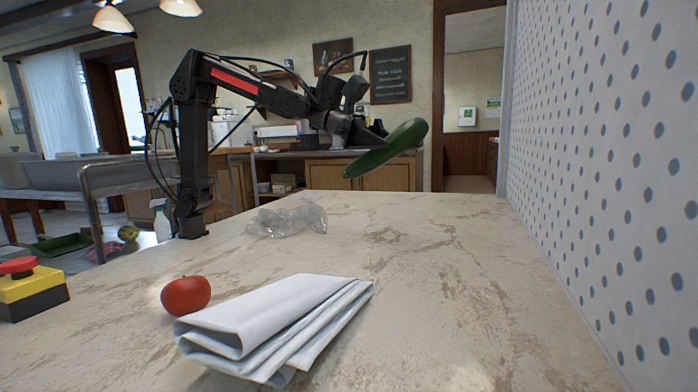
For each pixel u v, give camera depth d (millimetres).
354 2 2883
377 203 1072
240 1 3290
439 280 496
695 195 201
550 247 522
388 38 2846
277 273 550
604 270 324
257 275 546
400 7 2754
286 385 292
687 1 214
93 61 4402
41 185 1252
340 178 2638
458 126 6818
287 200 1199
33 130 4798
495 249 612
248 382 305
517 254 583
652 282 242
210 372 321
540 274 500
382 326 384
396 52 2836
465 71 6535
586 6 399
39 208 5098
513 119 973
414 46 2783
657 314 235
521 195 796
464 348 338
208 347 272
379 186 2530
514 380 292
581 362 310
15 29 3821
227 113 3141
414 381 296
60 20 3948
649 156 252
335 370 315
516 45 965
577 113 418
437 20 2654
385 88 2941
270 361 266
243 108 3568
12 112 5187
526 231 710
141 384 309
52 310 460
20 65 4855
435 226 780
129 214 3732
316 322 327
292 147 3193
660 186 237
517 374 299
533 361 315
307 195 1284
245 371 250
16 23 3644
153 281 541
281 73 3039
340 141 2892
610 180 317
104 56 4193
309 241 712
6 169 1353
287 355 275
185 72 658
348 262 583
